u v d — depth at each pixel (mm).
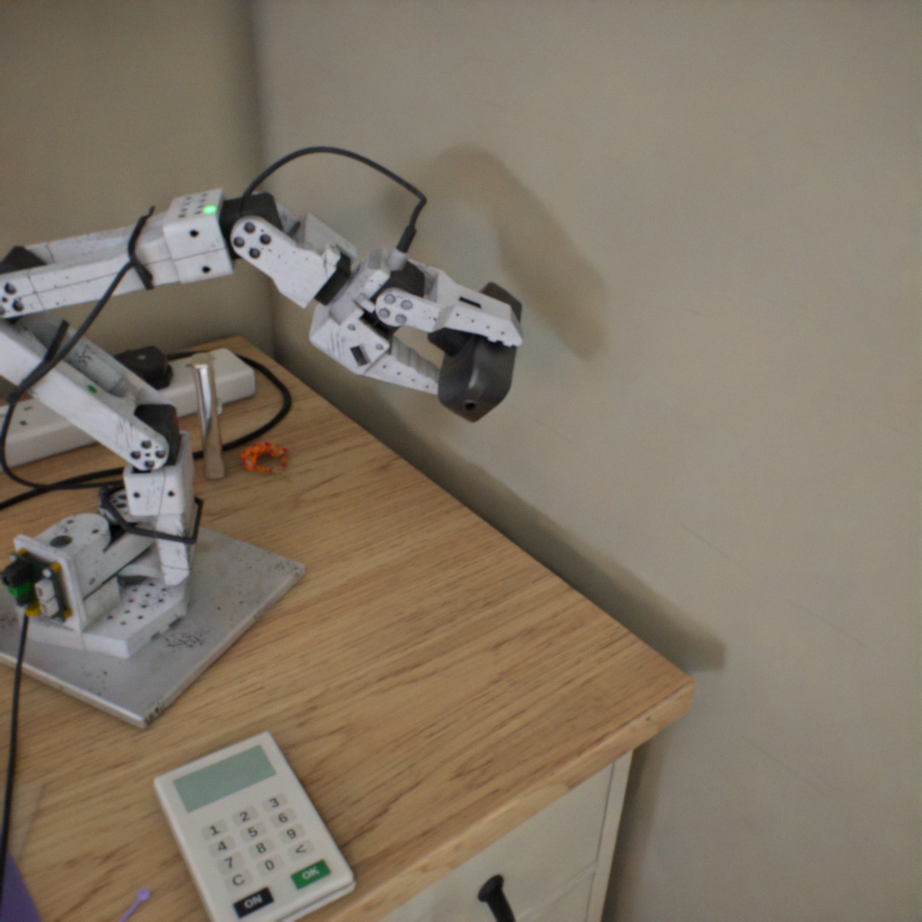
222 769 536
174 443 597
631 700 611
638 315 638
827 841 651
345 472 817
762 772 680
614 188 620
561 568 794
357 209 869
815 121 498
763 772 679
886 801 600
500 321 568
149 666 605
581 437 722
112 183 901
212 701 596
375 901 496
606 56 592
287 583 681
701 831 755
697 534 658
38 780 542
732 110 535
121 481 641
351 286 552
